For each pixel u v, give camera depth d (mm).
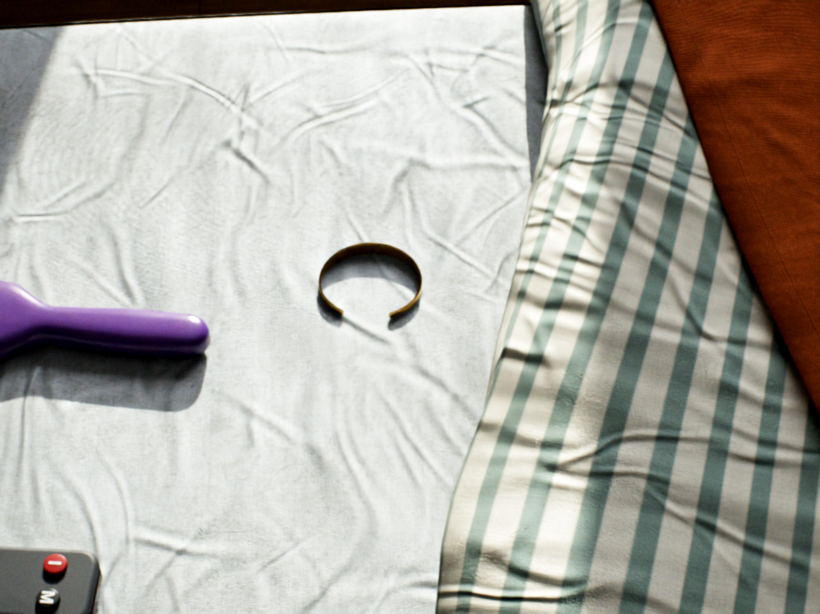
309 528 937
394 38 1210
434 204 1101
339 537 933
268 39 1211
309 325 1035
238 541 932
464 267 1064
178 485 957
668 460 873
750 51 1063
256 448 974
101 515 943
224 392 1001
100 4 2138
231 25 1226
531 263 925
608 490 856
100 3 2139
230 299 1049
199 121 1155
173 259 1071
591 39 1064
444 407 992
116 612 901
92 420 988
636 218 953
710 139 1008
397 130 1147
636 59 1037
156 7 2132
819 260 957
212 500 950
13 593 887
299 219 1093
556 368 891
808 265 954
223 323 1036
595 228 938
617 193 958
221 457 970
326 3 2131
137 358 1019
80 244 1081
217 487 956
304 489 955
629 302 922
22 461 968
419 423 985
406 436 979
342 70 1188
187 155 1133
